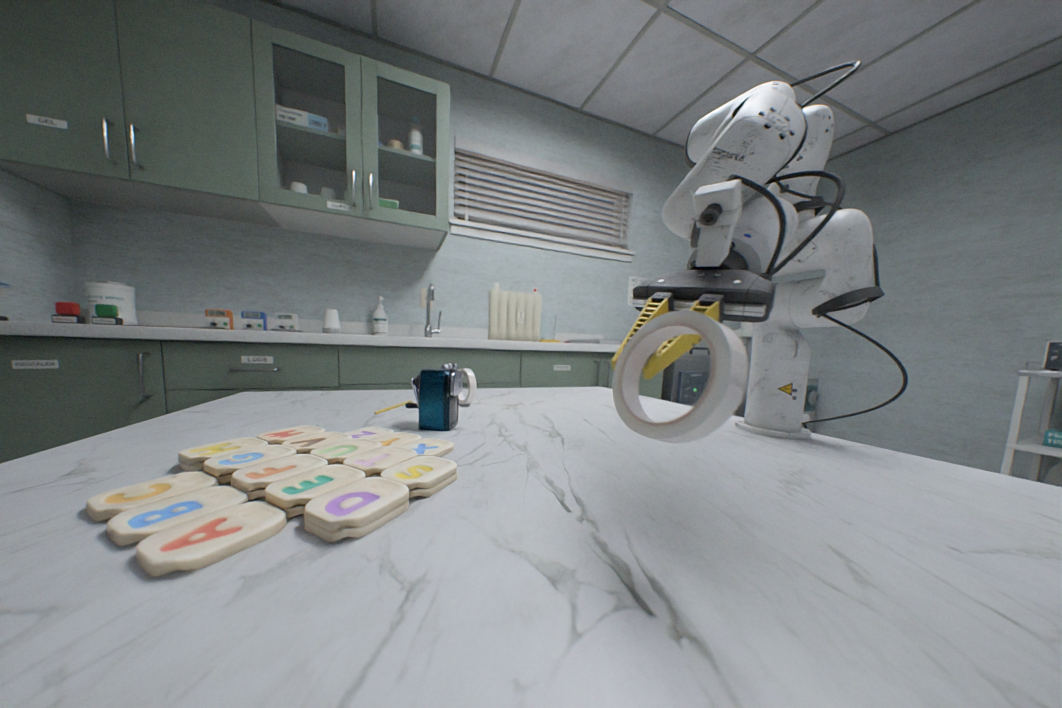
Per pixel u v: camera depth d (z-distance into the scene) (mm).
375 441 454
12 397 888
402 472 352
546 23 1485
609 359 1619
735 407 201
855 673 161
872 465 474
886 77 1713
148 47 1081
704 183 364
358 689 146
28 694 140
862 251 521
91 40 1033
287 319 1431
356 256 1661
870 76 1710
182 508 277
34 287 1150
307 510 264
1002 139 1755
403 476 344
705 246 324
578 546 257
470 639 173
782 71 1693
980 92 1790
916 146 2043
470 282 1892
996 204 1774
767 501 347
